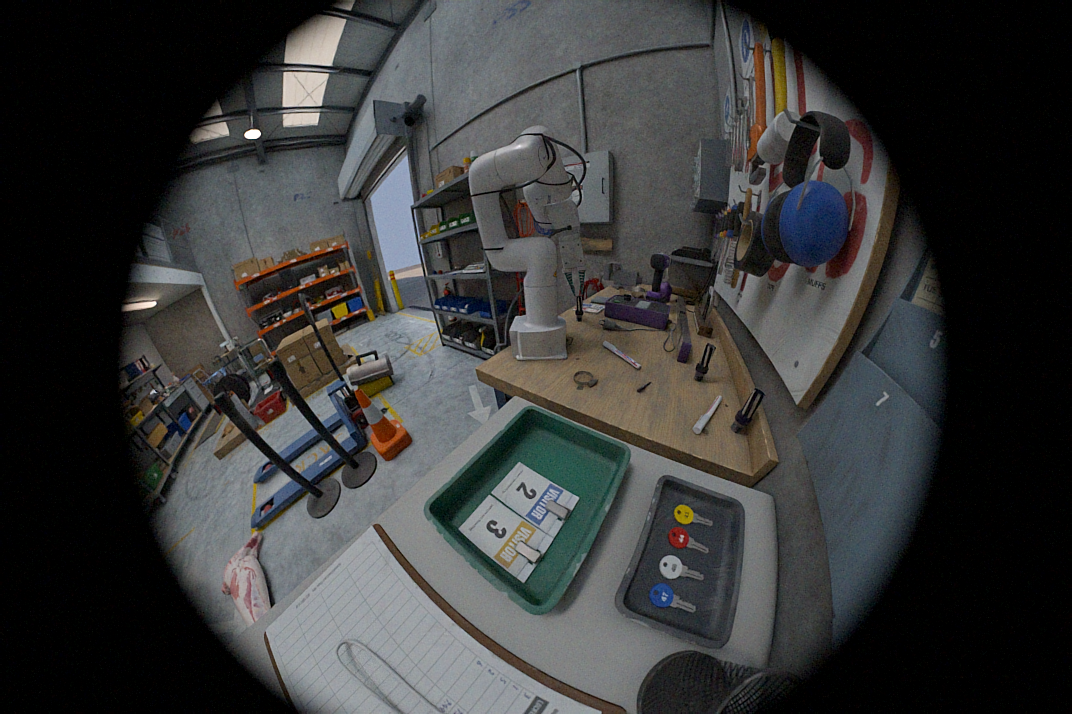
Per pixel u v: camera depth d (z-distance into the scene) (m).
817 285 0.118
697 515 0.163
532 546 0.166
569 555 0.157
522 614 0.115
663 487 0.200
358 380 1.675
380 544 0.156
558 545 0.167
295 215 2.445
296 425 1.440
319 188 2.601
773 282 0.229
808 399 0.129
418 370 2.215
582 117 0.844
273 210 1.970
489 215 0.379
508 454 0.266
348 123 1.956
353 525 0.800
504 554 0.159
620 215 1.167
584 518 0.189
